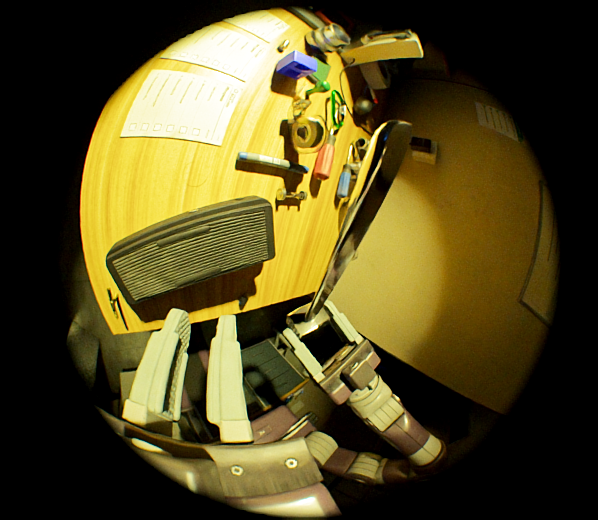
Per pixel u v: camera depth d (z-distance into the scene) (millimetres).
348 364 163
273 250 209
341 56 123
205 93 79
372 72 168
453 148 235
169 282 129
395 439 94
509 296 152
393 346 434
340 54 117
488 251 217
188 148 114
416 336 380
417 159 331
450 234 307
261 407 947
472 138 167
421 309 376
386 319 460
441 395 1059
